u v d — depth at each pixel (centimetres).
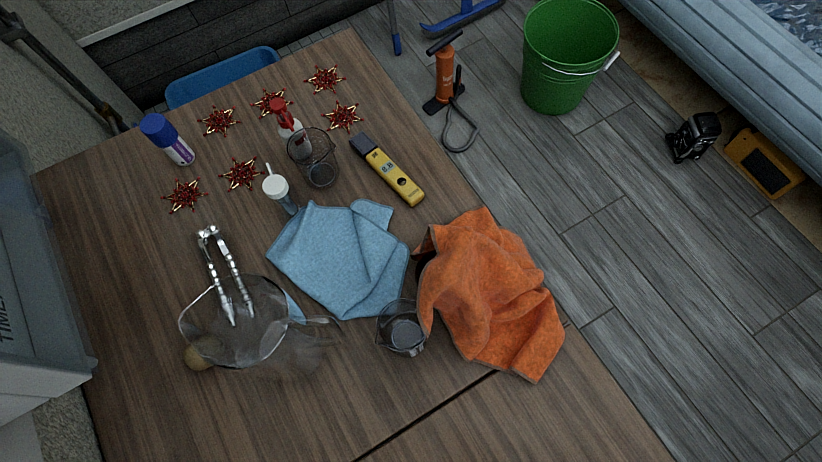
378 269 66.0
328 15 196.7
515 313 60.9
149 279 68.5
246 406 61.3
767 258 155.2
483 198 167.1
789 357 143.0
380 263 66.4
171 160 76.3
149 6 154.0
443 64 163.0
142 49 166.9
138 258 69.9
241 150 76.6
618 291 152.6
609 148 173.4
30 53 110.8
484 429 59.3
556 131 177.0
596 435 58.6
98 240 71.2
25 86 98.5
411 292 66.5
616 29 156.1
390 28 199.6
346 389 61.7
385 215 70.4
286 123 67.8
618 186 167.3
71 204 73.8
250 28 182.5
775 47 136.5
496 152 174.3
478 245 54.8
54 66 111.0
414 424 60.0
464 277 53.5
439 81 171.7
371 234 68.3
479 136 177.5
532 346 60.0
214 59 185.0
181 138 72.6
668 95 181.6
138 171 75.7
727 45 142.6
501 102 182.9
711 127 155.6
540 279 61.6
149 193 74.1
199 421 60.8
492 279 58.8
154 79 178.5
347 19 202.6
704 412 137.9
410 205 70.8
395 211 71.4
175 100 176.3
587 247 158.7
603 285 153.5
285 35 193.4
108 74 167.7
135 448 59.8
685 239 158.7
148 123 67.6
